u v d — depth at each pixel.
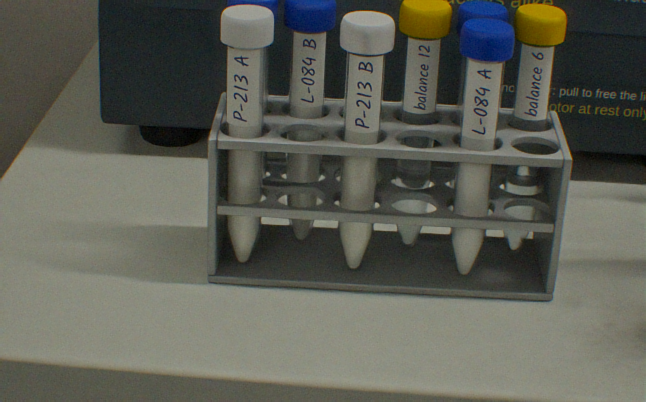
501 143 0.553
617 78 0.660
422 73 0.558
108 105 0.680
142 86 0.675
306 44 0.554
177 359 0.516
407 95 0.565
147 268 0.582
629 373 0.519
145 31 0.661
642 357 0.531
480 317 0.555
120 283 0.568
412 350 0.529
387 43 0.528
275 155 0.700
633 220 0.647
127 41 0.664
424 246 0.604
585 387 0.509
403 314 0.555
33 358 0.513
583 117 0.670
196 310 0.551
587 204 0.661
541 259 0.584
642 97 0.664
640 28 0.650
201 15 0.657
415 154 0.541
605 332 0.548
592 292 0.579
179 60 0.667
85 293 0.559
